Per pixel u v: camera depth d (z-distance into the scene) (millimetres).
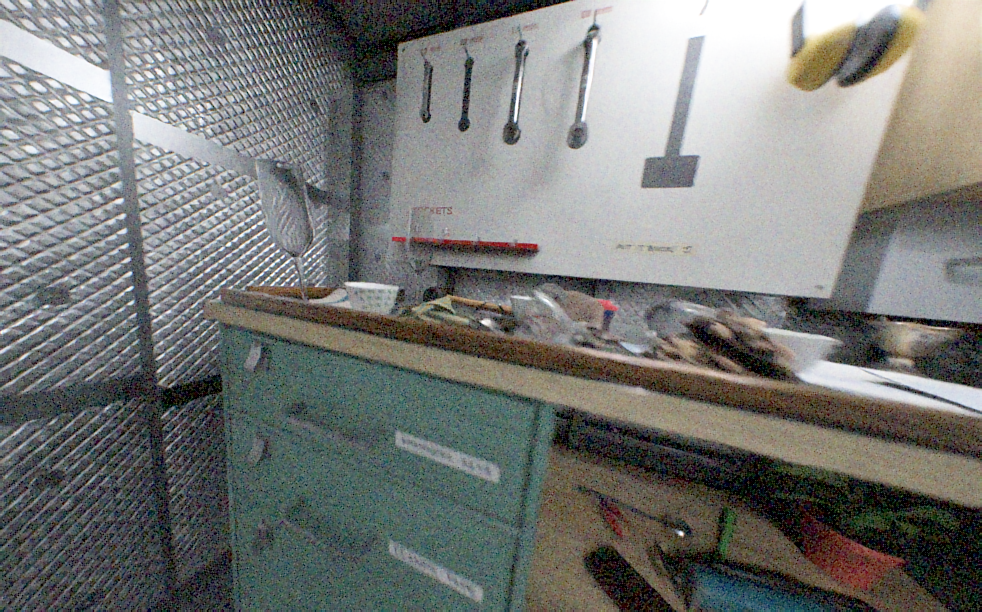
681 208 535
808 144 461
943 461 165
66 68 429
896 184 440
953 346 551
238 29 619
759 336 243
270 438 444
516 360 256
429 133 706
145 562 608
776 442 193
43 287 439
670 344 284
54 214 437
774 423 192
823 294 477
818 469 503
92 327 490
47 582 485
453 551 335
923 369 492
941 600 457
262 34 665
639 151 548
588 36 540
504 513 303
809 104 455
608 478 680
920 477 170
